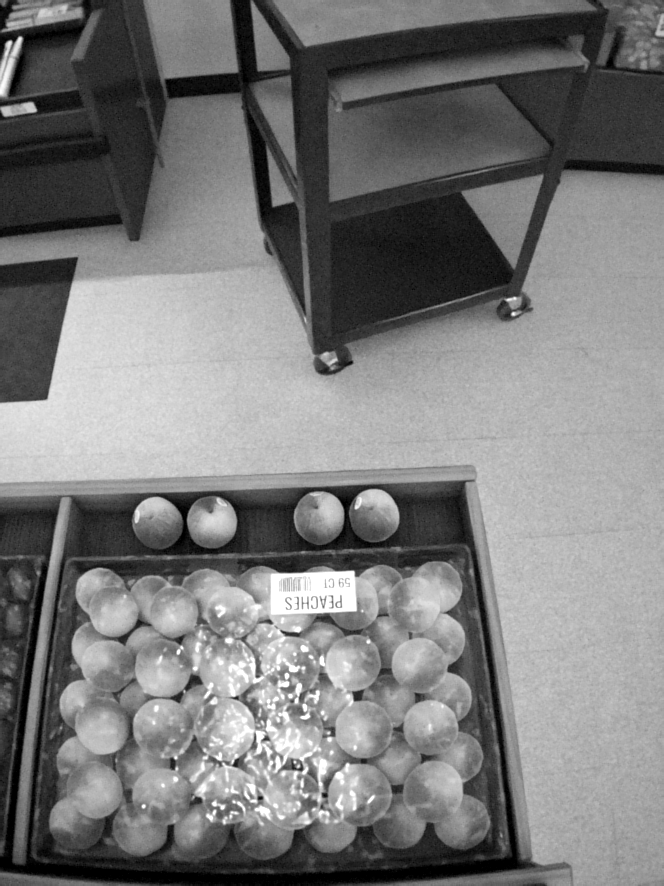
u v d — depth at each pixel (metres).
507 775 0.696
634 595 1.621
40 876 0.555
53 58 1.818
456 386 1.936
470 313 2.068
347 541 0.929
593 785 1.397
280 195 2.344
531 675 1.534
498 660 0.772
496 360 1.980
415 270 1.902
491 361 1.978
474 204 2.314
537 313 2.068
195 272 2.168
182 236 2.253
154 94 2.429
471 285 1.873
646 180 2.404
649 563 1.661
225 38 2.450
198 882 0.656
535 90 2.038
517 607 1.618
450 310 1.866
